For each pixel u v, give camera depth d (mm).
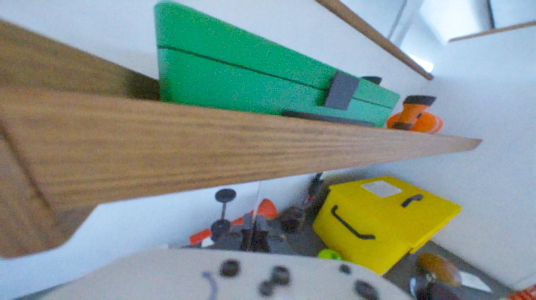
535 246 405
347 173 668
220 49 97
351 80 152
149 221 324
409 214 389
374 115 222
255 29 239
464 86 514
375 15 529
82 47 171
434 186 574
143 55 196
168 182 59
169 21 81
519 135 427
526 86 418
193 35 87
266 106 132
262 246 81
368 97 194
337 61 343
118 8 169
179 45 87
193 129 53
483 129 479
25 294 279
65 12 155
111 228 292
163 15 80
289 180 489
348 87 155
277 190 485
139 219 311
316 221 531
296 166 92
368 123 164
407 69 485
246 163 72
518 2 510
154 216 323
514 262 431
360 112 202
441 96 561
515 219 430
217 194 265
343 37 319
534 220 406
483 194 478
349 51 344
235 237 80
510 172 438
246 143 67
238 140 64
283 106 141
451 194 537
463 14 554
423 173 602
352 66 371
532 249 408
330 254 399
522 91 423
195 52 92
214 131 57
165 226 350
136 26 181
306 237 504
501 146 451
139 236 331
